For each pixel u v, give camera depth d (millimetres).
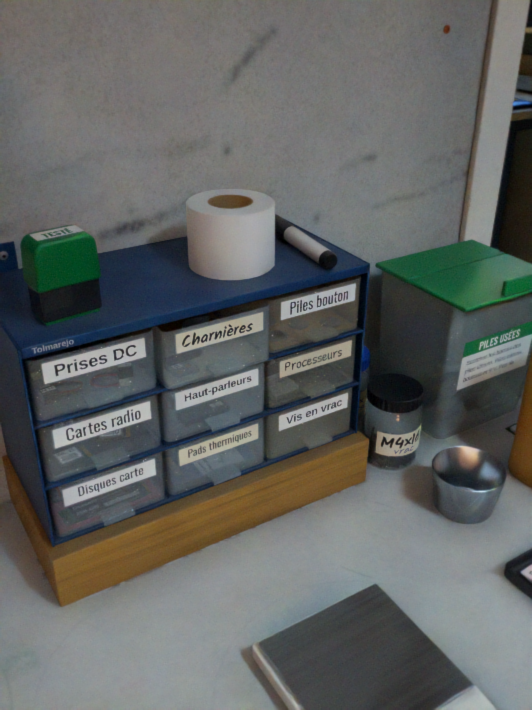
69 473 599
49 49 592
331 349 688
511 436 851
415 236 902
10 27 570
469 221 926
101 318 564
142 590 643
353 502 747
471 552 687
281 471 703
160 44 637
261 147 734
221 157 715
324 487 745
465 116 863
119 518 638
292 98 729
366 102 779
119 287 616
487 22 821
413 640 570
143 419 605
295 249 696
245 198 648
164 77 652
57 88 608
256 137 726
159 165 684
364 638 571
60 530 619
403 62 783
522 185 3489
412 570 666
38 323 556
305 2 693
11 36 573
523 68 3295
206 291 610
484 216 937
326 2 705
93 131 638
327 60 732
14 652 586
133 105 647
